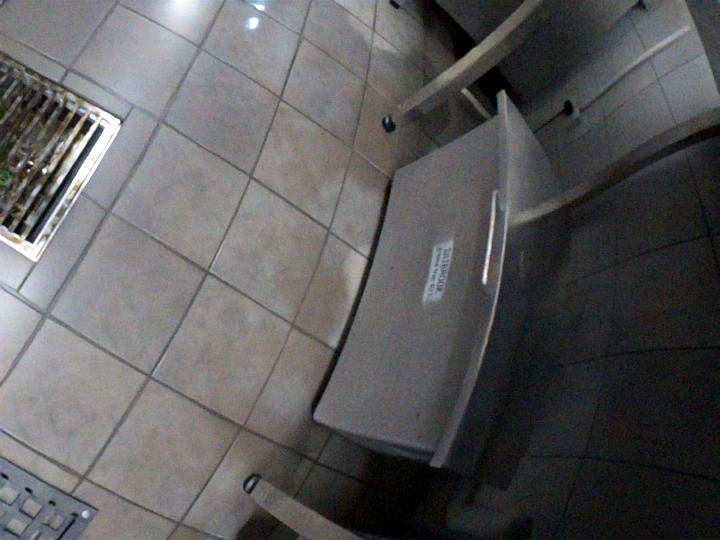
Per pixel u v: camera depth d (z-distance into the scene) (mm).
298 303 641
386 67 798
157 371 617
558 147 457
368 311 565
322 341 618
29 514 543
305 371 602
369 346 513
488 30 626
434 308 408
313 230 681
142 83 778
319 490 522
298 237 678
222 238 684
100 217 698
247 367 611
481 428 226
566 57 381
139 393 607
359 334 556
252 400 592
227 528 516
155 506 541
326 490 519
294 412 579
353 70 793
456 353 319
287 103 766
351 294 641
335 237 677
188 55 798
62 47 804
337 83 780
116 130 764
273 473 544
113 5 839
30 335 640
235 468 554
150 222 694
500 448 201
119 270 671
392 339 468
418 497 465
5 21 825
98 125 783
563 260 272
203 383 607
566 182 399
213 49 803
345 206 694
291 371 604
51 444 583
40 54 801
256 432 574
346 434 477
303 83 779
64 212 704
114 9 834
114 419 594
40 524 533
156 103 765
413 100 644
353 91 774
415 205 566
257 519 516
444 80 545
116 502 547
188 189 711
